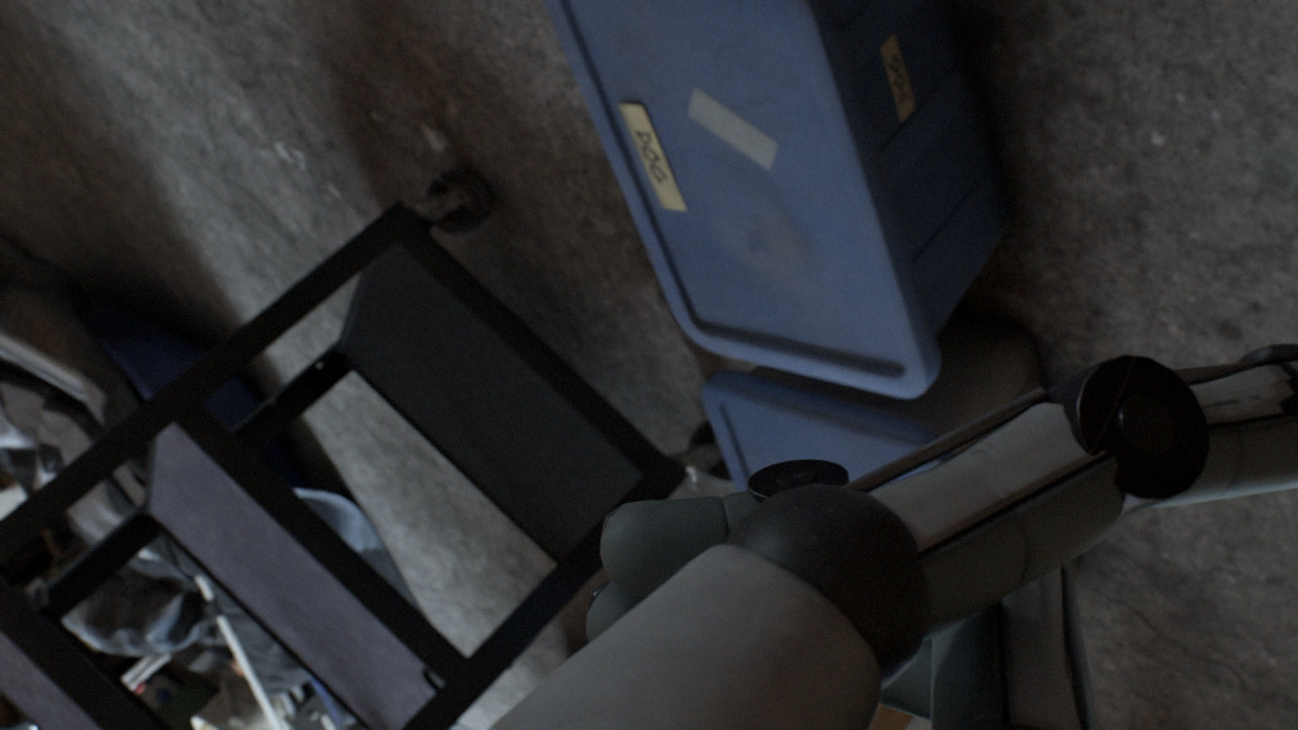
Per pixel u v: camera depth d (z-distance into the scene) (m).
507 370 2.766
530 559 3.777
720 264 2.017
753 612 0.154
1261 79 1.679
